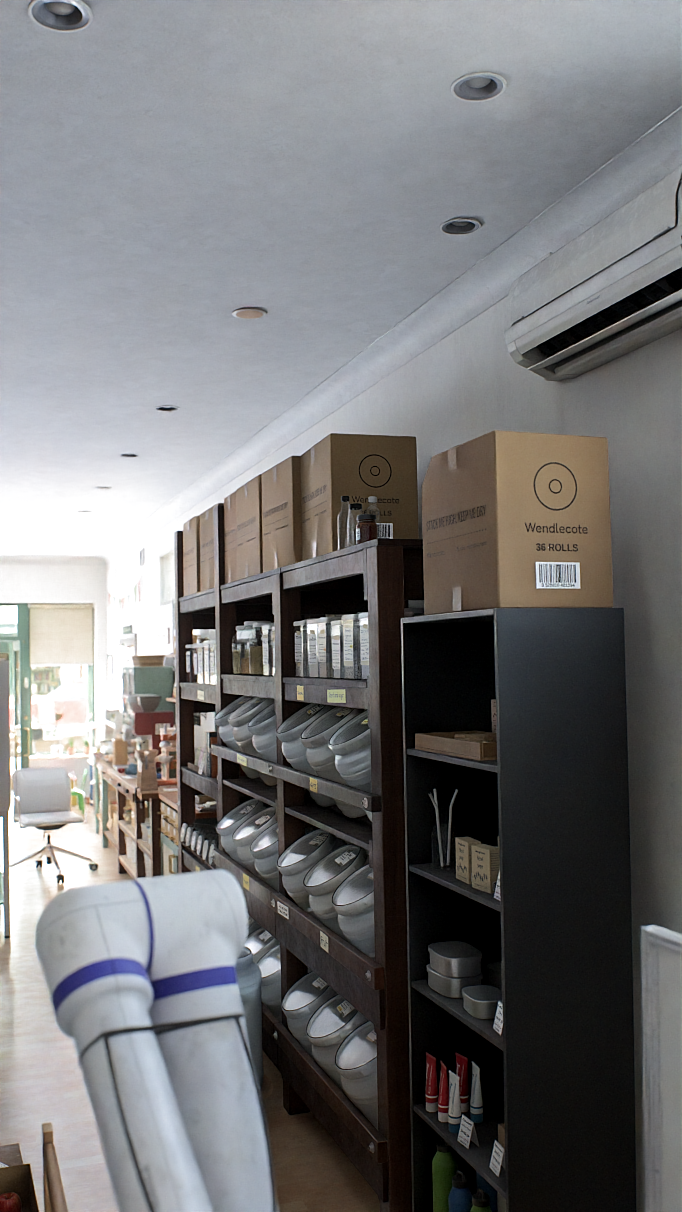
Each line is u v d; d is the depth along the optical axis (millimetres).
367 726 3711
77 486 8370
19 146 2794
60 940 1408
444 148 2864
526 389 3623
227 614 5393
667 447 2896
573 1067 2589
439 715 3154
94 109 2614
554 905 2592
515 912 2557
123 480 8138
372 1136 3289
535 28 2301
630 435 3058
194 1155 1377
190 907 1494
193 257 3624
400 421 4668
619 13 2245
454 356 4153
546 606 2661
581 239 2895
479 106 2640
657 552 2941
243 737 4815
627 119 2712
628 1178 2625
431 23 2279
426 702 3143
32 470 7621
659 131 2760
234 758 4941
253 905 4693
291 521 4289
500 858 2562
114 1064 1293
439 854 3132
